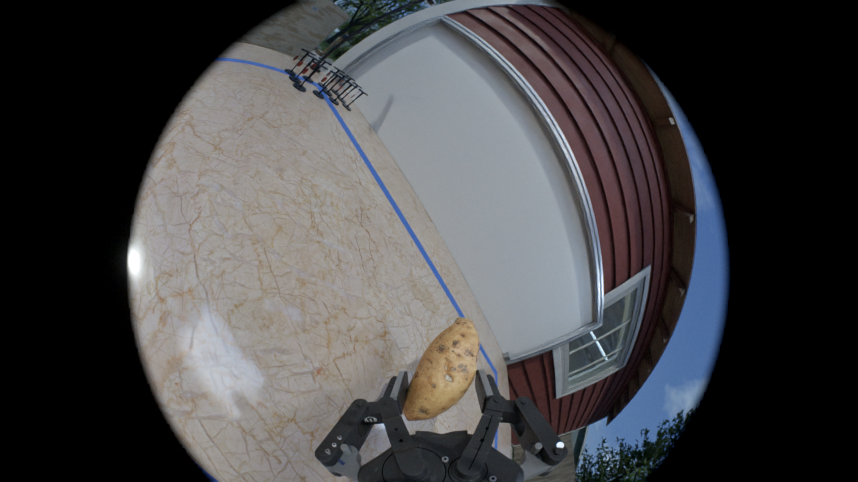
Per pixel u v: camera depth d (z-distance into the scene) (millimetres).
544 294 712
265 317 105
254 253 112
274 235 137
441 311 423
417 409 115
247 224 108
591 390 1151
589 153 455
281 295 128
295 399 95
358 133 417
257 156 120
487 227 654
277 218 144
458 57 339
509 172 543
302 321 138
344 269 216
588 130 394
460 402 314
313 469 61
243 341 79
